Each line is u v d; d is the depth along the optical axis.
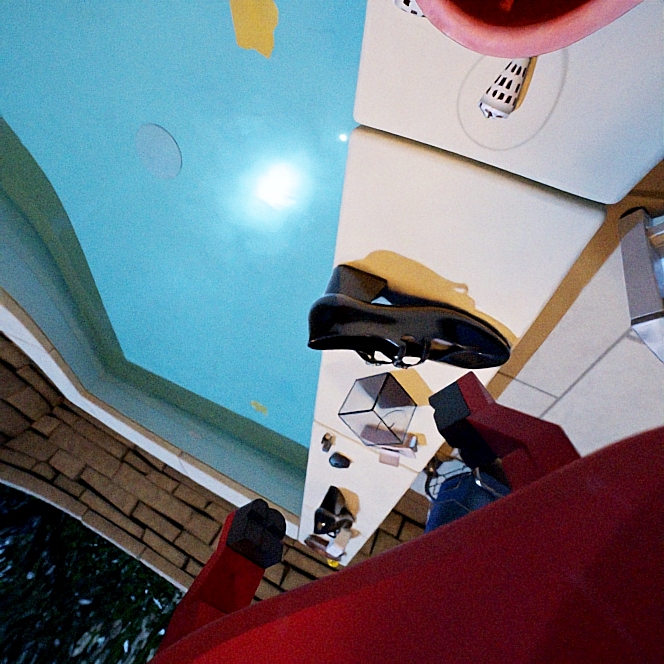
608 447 0.054
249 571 0.123
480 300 0.414
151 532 2.058
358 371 0.605
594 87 0.259
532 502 0.055
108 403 1.766
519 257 0.360
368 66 0.304
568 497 0.052
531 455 0.069
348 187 0.392
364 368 0.592
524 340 1.042
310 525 1.400
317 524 0.952
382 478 0.837
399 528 2.246
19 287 1.312
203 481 1.732
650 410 1.005
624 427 1.082
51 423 2.394
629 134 0.267
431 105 0.304
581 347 0.970
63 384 1.782
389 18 0.278
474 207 0.348
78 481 2.238
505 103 0.264
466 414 0.091
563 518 0.050
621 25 0.246
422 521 2.236
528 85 0.268
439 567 0.058
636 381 0.962
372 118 0.333
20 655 3.662
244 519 0.125
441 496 1.450
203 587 0.112
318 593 0.070
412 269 0.426
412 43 0.281
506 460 0.073
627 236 0.660
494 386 1.216
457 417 0.092
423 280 0.429
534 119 0.279
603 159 0.278
